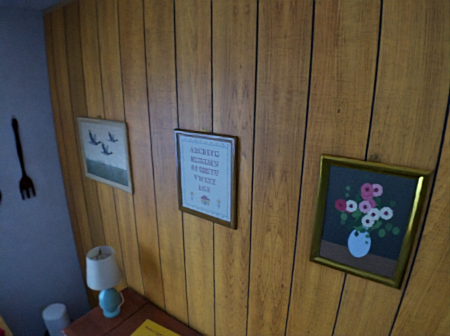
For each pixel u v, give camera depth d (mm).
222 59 901
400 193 682
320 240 840
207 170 1042
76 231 1909
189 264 1250
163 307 1474
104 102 1338
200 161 1052
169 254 1319
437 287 677
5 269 1574
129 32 1124
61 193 1848
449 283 656
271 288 1008
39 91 1617
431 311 696
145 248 1428
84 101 1445
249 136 910
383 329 790
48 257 1820
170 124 1109
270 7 769
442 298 673
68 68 1474
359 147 723
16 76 1487
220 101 944
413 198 663
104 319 1377
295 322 980
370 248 759
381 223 726
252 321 1106
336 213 794
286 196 884
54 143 1755
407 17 588
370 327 814
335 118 742
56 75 1574
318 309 911
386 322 780
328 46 708
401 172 663
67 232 1924
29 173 1645
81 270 2047
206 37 916
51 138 1733
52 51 1546
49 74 1626
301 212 866
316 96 757
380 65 648
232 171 965
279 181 886
